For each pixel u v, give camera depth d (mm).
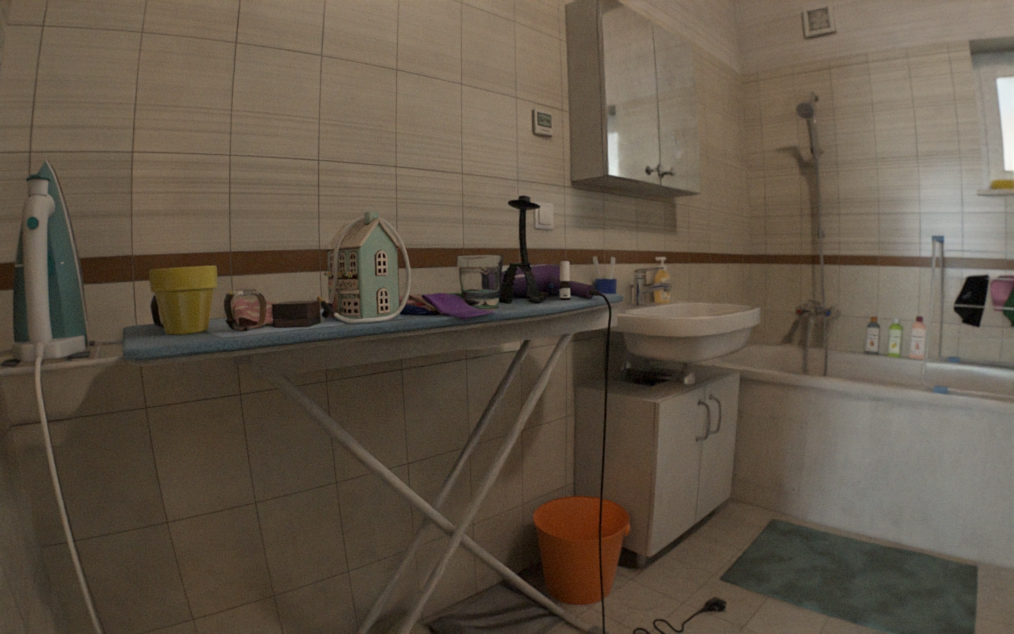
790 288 2456
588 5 1486
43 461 727
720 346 1493
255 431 1022
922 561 1338
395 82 1185
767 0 2324
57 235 557
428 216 1283
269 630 1040
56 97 700
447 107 1293
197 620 925
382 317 790
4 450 620
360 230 802
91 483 790
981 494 1274
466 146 1344
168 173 866
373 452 1220
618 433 1575
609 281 1669
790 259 2441
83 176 756
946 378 1837
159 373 883
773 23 2327
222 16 891
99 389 803
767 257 2536
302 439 1096
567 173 1612
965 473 1320
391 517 1262
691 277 2181
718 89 2310
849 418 1640
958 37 1656
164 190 865
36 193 504
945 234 1848
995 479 1240
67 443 760
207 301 686
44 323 504
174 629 888
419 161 1252
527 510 1595
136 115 809
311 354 791
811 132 2152
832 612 1199
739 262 2520
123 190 811
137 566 845
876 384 1578
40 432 725
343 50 1085
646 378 1809
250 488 1016
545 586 1507
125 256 825
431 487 1342
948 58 1707
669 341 1453
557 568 1393
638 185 1706
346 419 1168
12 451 667
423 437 1316
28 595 557
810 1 2152
